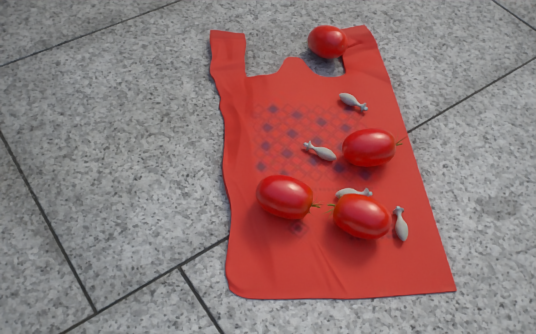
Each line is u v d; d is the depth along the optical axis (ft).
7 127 2.540
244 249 2.205
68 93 2.691
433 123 2.708
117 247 2.202
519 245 2.314
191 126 2.609
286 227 2.250
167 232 2.256
